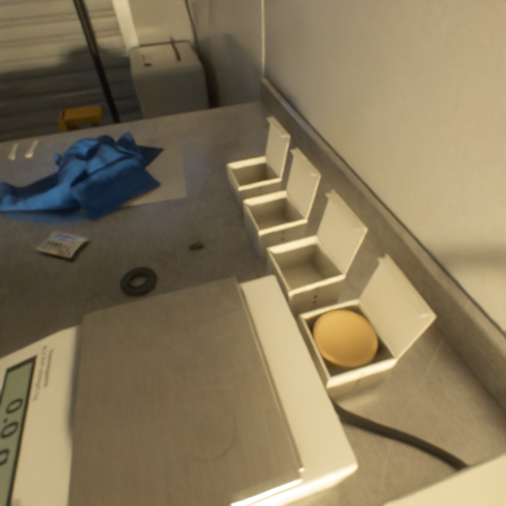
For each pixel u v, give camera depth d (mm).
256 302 307
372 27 373
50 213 509
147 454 210
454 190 315
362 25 389
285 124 651
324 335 296
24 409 254
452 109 296
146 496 195
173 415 226
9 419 253
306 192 393
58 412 245
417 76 326
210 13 1202
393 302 272
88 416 227
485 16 248
